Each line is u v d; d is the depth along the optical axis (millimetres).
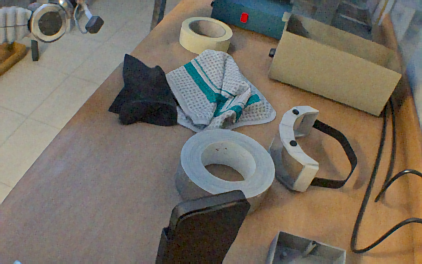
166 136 643
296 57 776
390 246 560
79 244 469
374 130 775
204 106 694
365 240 561
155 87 712
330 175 652
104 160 580
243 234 532
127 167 579
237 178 607
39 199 503
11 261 427
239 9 932
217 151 600
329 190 625
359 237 563
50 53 2223
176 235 375
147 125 653
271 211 572
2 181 1508
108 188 544
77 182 539
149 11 2832
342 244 548
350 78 770
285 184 611
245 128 697
